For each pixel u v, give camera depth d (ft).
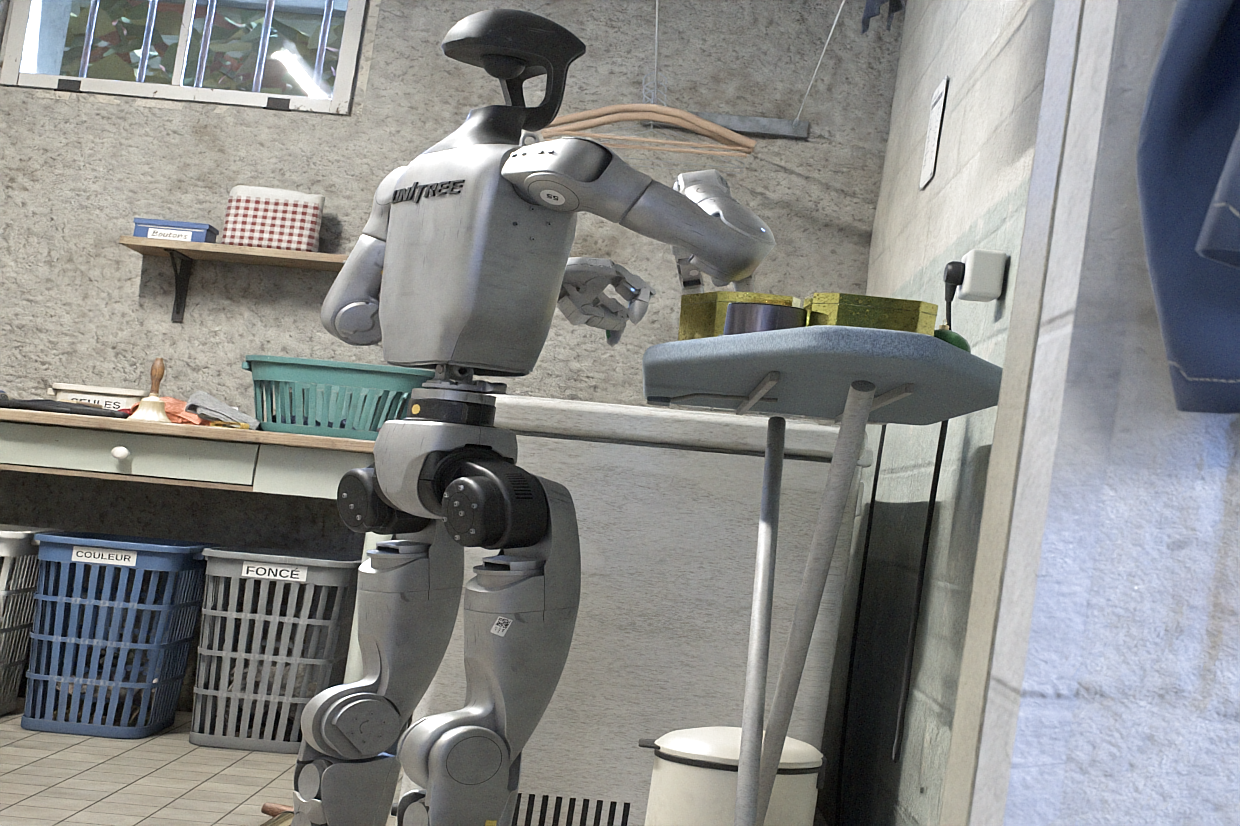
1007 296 8.357
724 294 6.705
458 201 6.685
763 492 8.064
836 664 12.790
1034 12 8.715
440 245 6.735
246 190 14.361
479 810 6.467
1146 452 2.749
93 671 12.906
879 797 9.896
